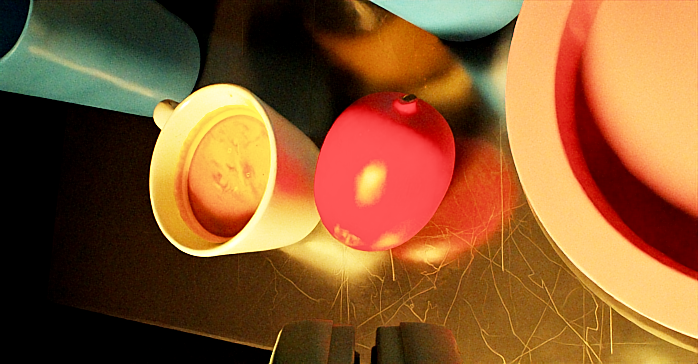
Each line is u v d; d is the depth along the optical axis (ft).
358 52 0.861
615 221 0.467
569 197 0.470
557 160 0.476
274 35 0.949
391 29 0.832
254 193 0.805
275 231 0.797
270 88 0.950
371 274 0.837
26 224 4.781
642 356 0.644
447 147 0.661
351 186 0.673
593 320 0.674
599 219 0.457
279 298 0.925
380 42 0.841
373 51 0.847
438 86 0.790
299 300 0.904
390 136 0.637
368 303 0.838
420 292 0.795
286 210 0.781
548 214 0.479
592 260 0.459
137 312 1.107
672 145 0.466
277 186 0.741
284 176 0.749
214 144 0.850
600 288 0.473
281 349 0.282
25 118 4.668
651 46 0.476
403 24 0.822
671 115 0.467
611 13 0.494
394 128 0.638
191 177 0.873
